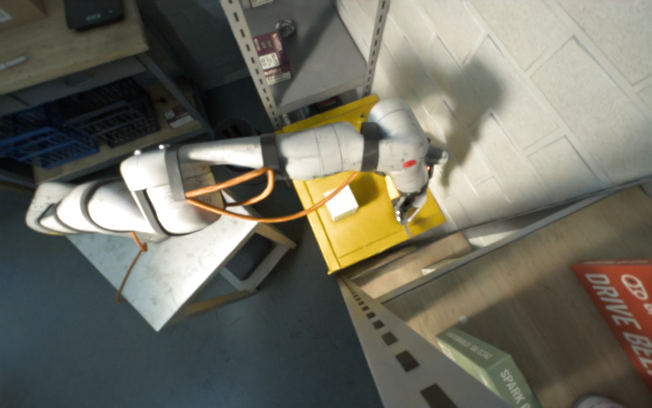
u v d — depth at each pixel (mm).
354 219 803
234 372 1482
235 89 2025
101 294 1591
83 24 997
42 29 1025
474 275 280
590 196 344
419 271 705
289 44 921
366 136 286
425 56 608
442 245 726
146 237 673
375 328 187
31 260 1642
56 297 1583
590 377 254
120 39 1016
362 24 833
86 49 1000
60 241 1678
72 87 1074
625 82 297
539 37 360
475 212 659
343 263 765
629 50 282
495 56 435
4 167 1818
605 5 286
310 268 1650
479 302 272
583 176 378
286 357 1507
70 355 1496
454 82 549
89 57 990
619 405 230
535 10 352
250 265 1338
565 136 381
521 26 377
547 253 287
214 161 277
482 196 607
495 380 174
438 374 99
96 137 1616
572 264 284
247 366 1491
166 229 271
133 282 719
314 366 1495
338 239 785
